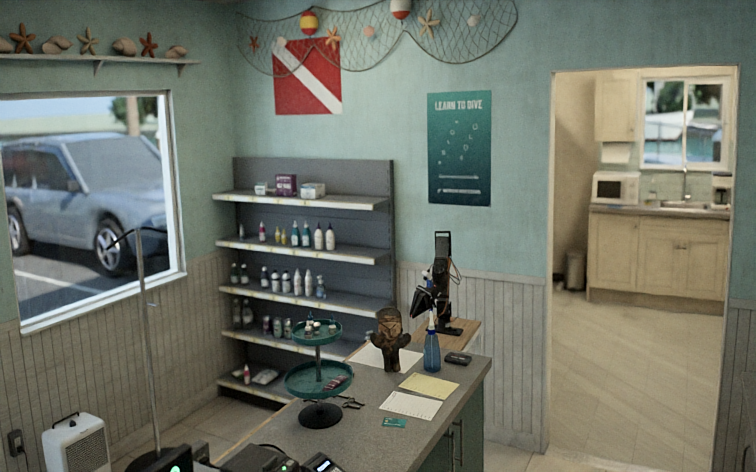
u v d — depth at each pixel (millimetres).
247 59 4401
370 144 3982
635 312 5920
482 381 2596
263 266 4570
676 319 5676
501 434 3781
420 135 3781
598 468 3479
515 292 3602
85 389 3541
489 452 3703
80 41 3400
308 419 2109
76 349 3479
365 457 1890
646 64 3059
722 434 3098
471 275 3728
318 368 2112
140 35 3793
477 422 2557
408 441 1968
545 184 3417
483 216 3638
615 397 4290
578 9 3194
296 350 4176
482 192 3617
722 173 5624
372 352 2669
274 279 4265
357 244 4089
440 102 3677
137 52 3779
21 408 3169
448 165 3708
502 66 3450
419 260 3913
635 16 3053
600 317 5836
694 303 5797
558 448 3698
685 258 5729
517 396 3691
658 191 6282
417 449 1921
